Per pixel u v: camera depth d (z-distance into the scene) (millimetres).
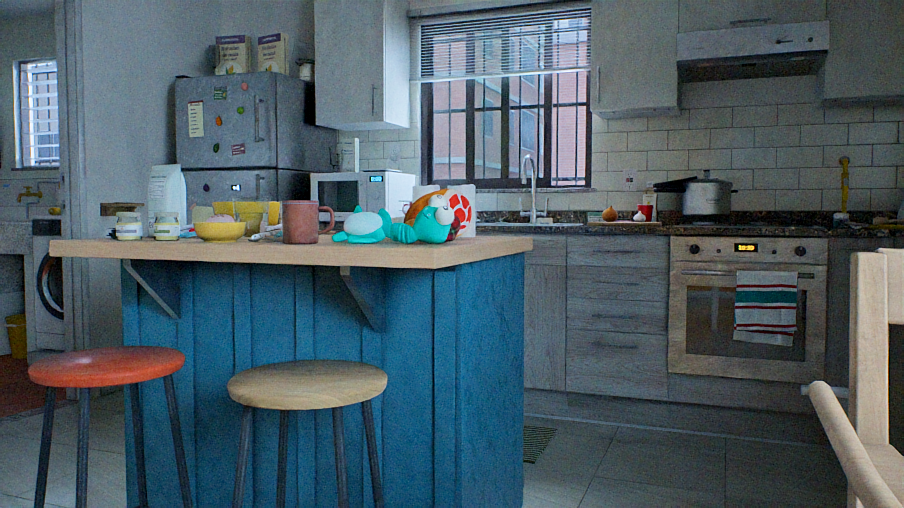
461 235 1967
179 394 1851
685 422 3088
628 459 2755
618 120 3638
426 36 4034
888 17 2892
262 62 4000
